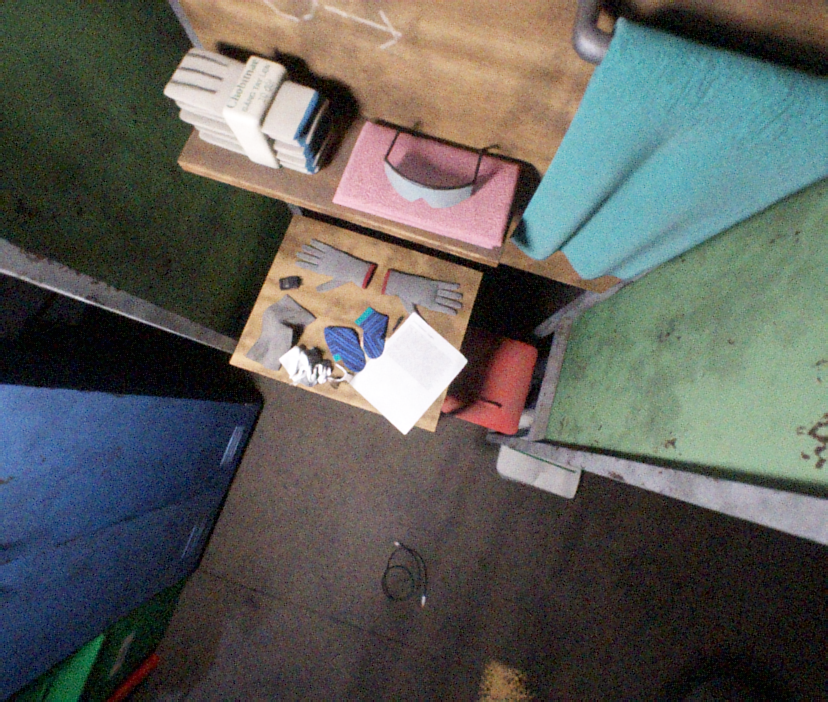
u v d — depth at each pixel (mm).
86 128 467
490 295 1795
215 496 1451
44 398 666
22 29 380
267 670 1462
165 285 676
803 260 431
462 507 1599
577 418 889
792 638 1525
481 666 1481
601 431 759
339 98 563
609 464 628
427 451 1643
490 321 1769
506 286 1806
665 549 1583
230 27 504
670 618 1530
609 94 331
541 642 1502
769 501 347
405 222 540
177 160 616
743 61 290
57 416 702
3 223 415
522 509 1603
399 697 1453
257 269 966
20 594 744
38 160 429
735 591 1556
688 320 600
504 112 494
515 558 1563
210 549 1544
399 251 967
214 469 1374
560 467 1589
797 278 431
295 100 485
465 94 487
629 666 1492
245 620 1495
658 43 292
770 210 504
